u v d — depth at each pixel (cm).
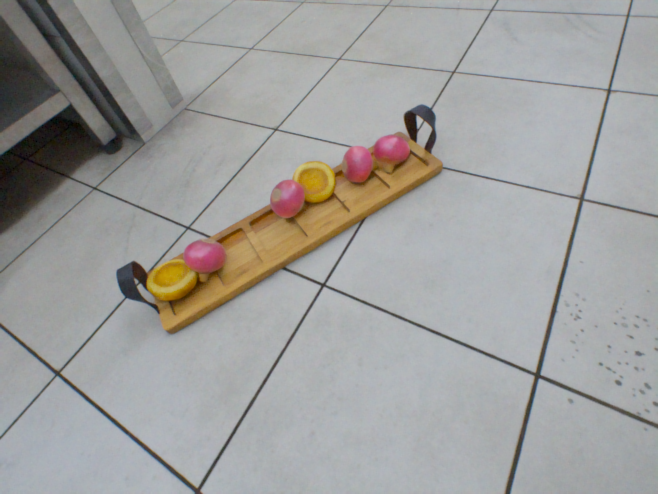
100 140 85.6
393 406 45.1
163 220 72.2
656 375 42.1
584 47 80.9
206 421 48.0
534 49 83.8
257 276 58.2
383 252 58.6
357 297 54.7
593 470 38.1
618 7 87.8
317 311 54.6
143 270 57.6
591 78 74.4
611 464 38.1
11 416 53.4
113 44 76.9
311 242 60.1
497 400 43.5
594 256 51.9
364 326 51.9
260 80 97.7
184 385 51.5
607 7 88.7
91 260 69.3
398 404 45.1
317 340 51.9
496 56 84.9
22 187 87.9
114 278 65.6
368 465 41.9
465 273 53.9
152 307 55.5
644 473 37.3
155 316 59.2
